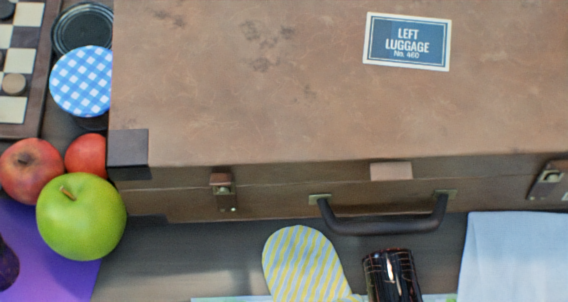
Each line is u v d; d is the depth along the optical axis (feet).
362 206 3.279
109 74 3.377
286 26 3.094
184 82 3.011
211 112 2.965
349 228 3.116
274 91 2.994
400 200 3.240
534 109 2.957
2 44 3.644
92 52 3.417
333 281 3.264
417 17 3.101
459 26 3.087
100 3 3.633
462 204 3.298
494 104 2.966
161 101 2.983
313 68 3.027
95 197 3.080
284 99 2.981
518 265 3.277
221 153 2.905
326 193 3.156
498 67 3.021
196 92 2.995
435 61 3.031
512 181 3.120
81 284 3.276
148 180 2.997
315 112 2.961
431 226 3.119
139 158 2.896
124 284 3.279
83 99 3.336
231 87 3.001
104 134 3.521
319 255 3.304
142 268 3.302
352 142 2.916
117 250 3.331
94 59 3.404
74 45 3.571
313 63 3.035
